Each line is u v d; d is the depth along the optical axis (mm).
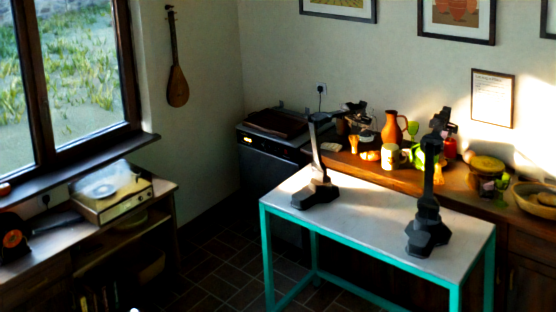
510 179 2835
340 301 3249
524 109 2918
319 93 3792
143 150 3622
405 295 3059
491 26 2928
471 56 3056
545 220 2524
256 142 3676
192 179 3994
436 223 2460
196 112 3968
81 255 3007
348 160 3180
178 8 3752
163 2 3646
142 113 3707
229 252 3748
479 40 2985
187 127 3911
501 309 2688
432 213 2479
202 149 4047
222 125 4192
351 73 3619
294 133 3583
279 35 3979
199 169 4041
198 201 4061
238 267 3591
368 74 3532
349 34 3571
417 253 2360
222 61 4133
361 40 3518
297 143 3474
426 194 2488
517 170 2894
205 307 3252
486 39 2973
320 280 3367
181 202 3928
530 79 2869
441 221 2483
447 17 3095
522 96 2912
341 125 3501
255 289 3382
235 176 4360
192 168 3984
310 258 3646
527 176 2866
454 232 2518
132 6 3548
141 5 3510
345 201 2815
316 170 2877
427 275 2288
